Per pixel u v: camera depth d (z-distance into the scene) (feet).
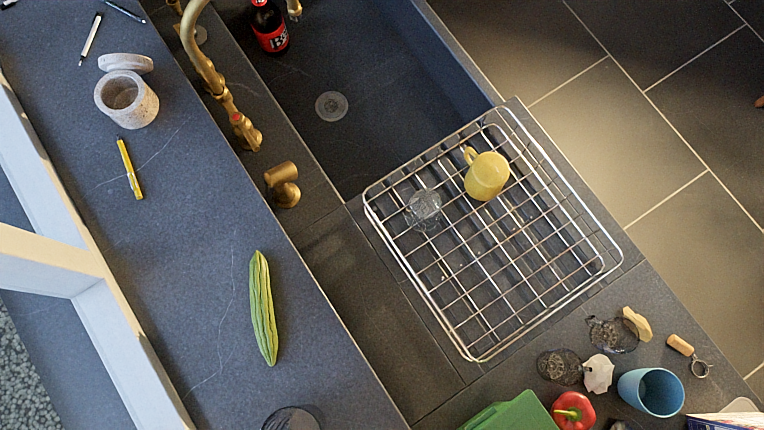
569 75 7.253
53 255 2.449
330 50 4.916
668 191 6.840
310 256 3.612
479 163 3.422
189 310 2.901
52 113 3.193
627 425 3.287
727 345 6.360
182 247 2.988
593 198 3.711
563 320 3.503
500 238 3.641
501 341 3.419
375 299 3.539
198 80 3.942
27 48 3.302
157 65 3.272
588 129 7.055
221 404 2.780
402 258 3.274
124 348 2.746
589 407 3.155
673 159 6.948
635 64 7.293
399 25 4.784
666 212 6.770
